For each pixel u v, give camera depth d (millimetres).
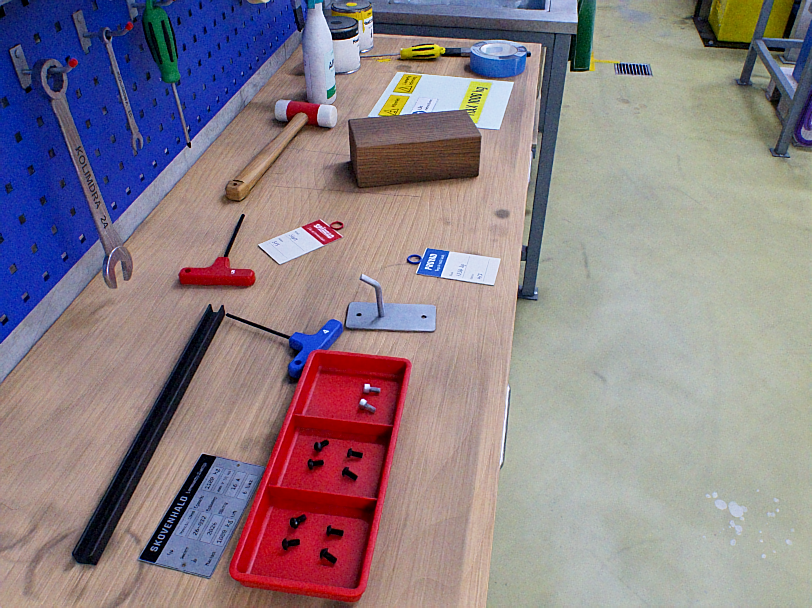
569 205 2675
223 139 1228
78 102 791
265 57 1327
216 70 1128
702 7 4649
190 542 610
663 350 2040
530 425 1821
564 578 1488
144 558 598
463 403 738
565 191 2757
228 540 612
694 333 2098
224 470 670
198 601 569
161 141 983
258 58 1294
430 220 1018
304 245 966
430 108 1320
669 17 4480
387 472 639
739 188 2772
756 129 3191
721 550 1536
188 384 758
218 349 805
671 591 1463
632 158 2972
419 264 930
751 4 3922
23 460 681
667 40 4136
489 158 1167
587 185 2794
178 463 678
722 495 1648
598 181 2819
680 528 1580
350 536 612
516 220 1017
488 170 1135
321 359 770
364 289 892
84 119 805
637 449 1757
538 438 1787
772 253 2422
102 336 824
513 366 1992
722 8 4040
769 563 1510
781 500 1636
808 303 2206
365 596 572
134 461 677
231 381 765
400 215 1029
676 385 1930
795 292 2251
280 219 1022
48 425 716
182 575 587
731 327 2118
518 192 1080
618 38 4165
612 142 3090
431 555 601
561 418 1839
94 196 779
